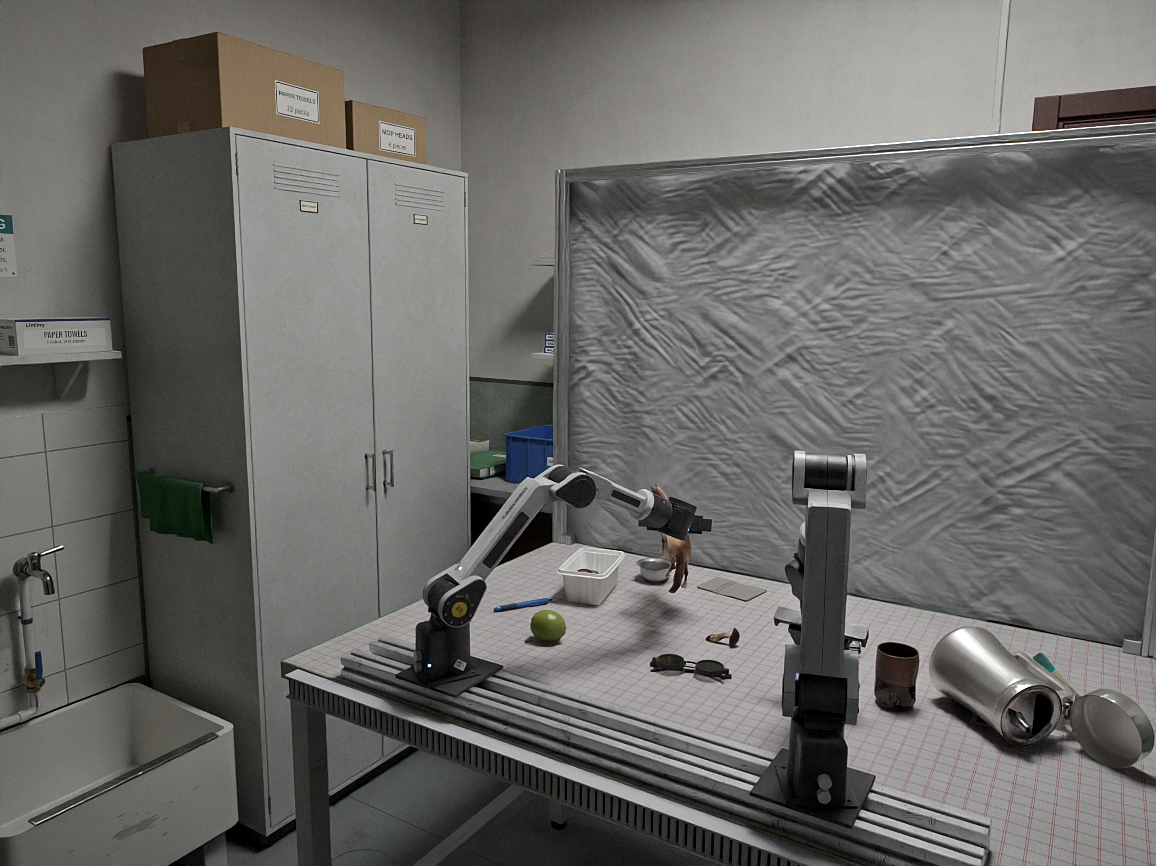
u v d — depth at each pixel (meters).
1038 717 1.334
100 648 2.369
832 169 1.862
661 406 2.153
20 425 2.139
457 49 3.391
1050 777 1.216
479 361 3.556
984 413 1.761
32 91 2.100
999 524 1.777
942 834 1.055
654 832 1.142
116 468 2.360
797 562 1.306
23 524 2.167
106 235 2.286
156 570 2.407
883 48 2.571
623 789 1.181
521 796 2.225
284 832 2.395
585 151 3.160
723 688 1.481
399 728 1.381
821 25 2.658
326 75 2.363
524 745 1.287
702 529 1.743
